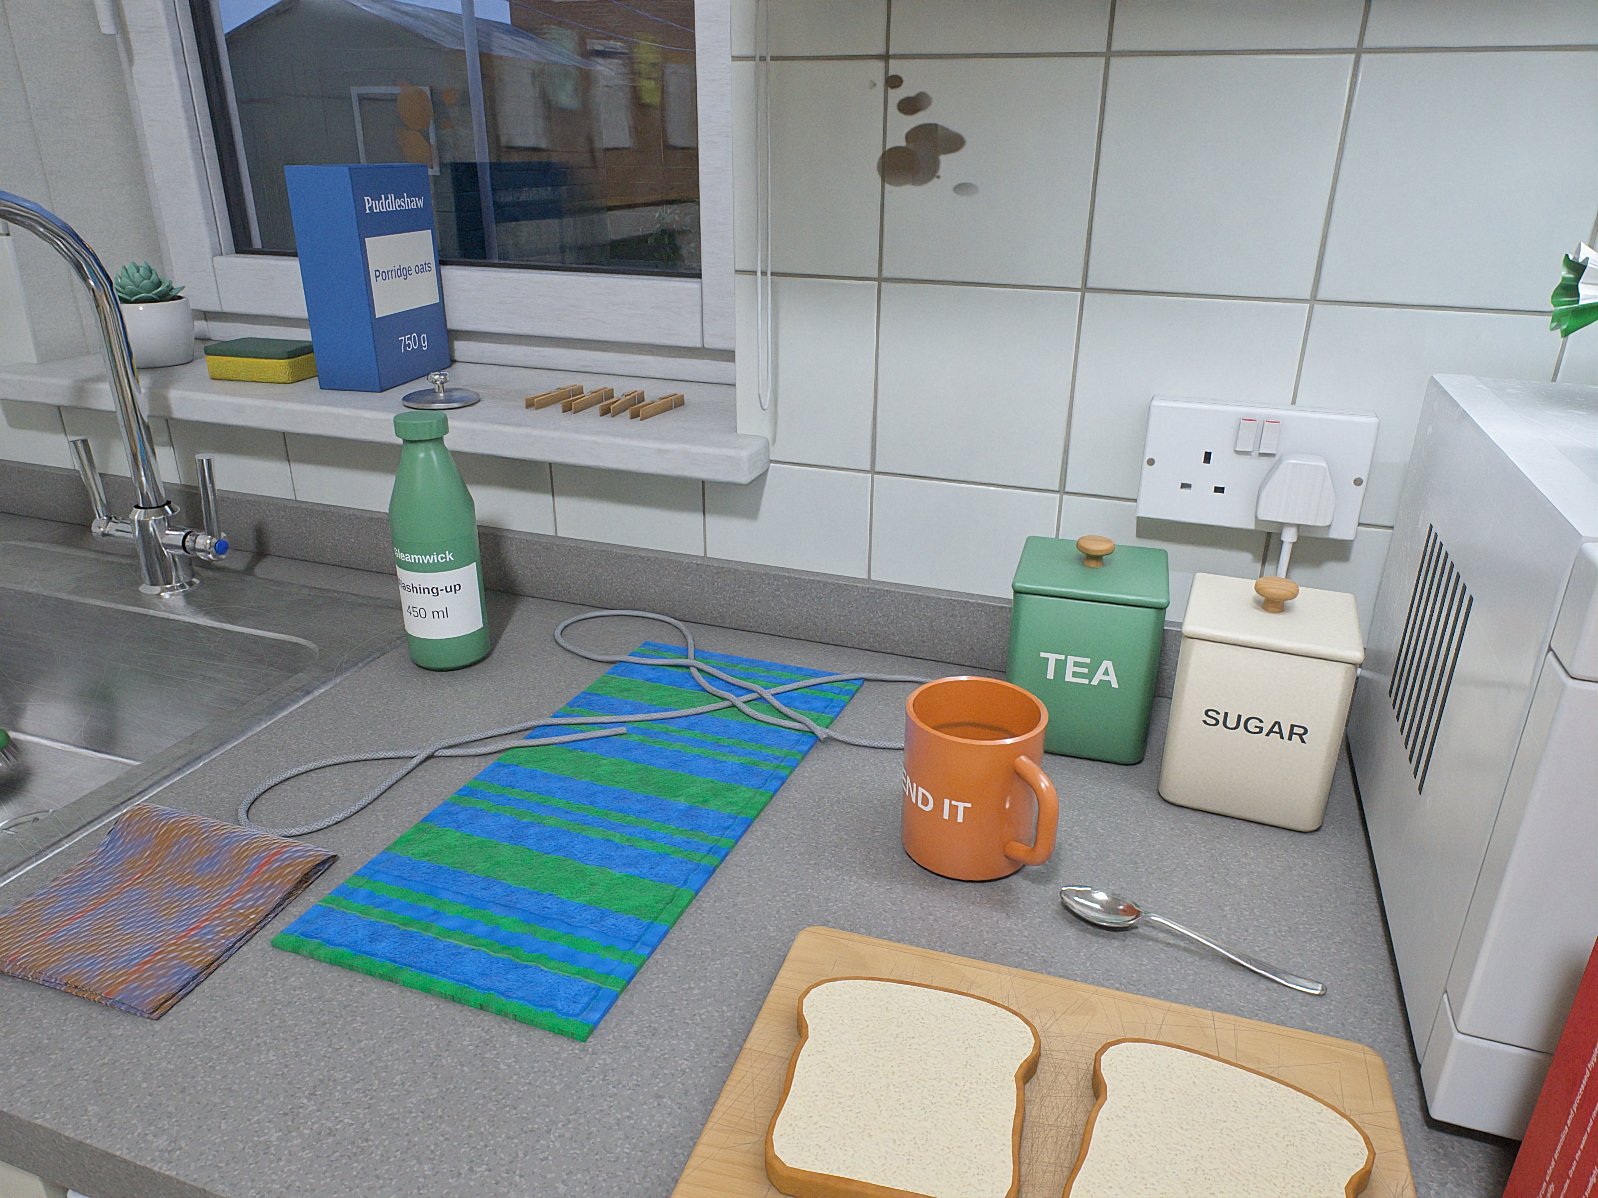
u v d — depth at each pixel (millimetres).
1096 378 790
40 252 1130
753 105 800
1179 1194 409
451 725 793
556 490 983
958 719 671
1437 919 491
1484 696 470
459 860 637
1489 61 648
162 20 1119
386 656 897
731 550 944
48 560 1084
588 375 1118
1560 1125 351
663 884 619
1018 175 757
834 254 820
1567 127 647
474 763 745
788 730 783
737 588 938
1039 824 588
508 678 863
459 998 536
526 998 535
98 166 1173
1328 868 647
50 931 572
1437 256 692
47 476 1178
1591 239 664
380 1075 496
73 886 607
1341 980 559
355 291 995
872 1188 410
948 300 805
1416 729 575
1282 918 604
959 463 847
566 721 784
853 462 877
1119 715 736
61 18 1114
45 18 1099
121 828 642
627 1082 493
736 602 943
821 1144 428
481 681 858
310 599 1000
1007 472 837
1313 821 672
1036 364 800
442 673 870
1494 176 667
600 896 608
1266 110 694
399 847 648
